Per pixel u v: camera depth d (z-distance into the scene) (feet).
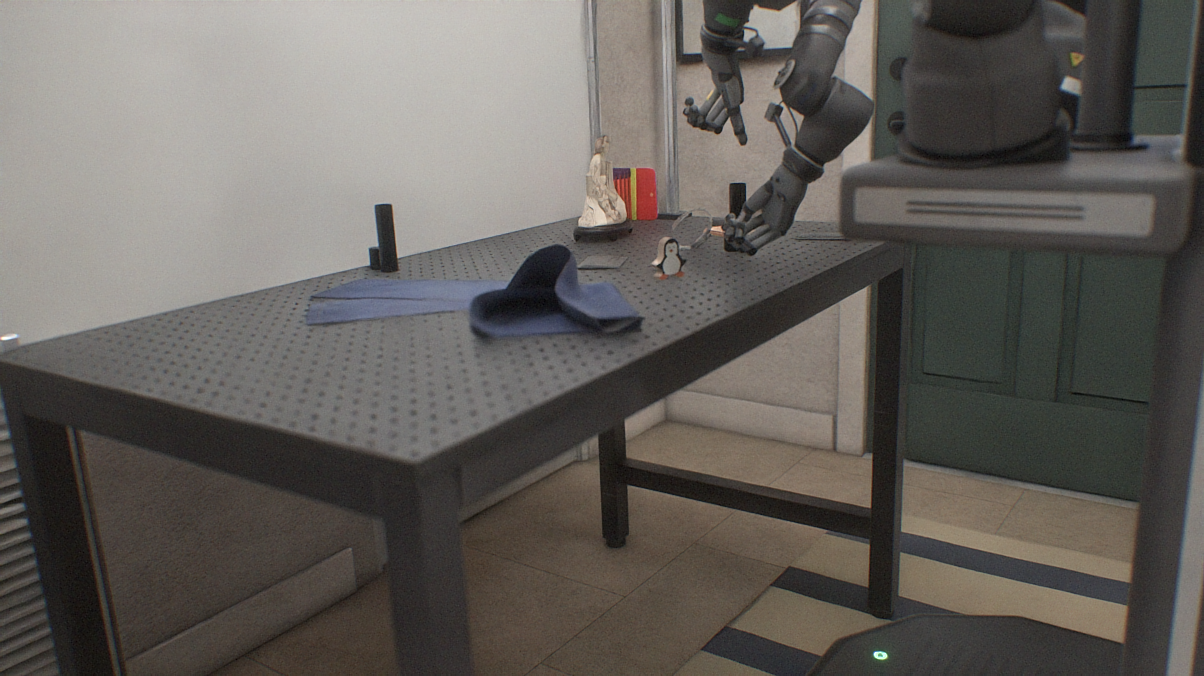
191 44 4.500
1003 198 3.036
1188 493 3.209
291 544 6.827
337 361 3.561
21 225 3.974
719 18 4.574
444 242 6.030
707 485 7.164
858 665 4.691
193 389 3.296
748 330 4.234
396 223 5.680
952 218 3.142
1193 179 2.913
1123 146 3.357
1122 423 8.070
